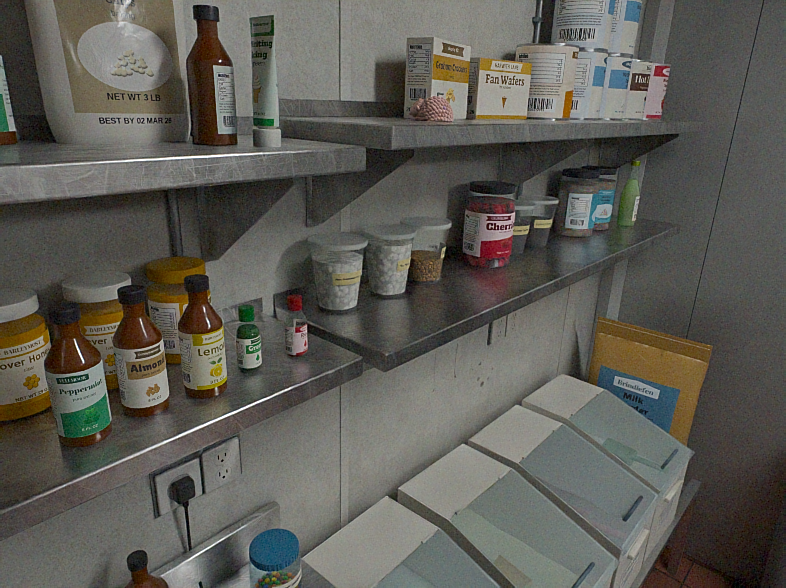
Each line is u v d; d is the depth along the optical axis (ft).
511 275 4.446
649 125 5.059
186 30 2.746
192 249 3.065
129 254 2.813
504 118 4.385
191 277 2.383
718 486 7.453
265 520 3.871
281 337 3.149
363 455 4.724
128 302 2.193
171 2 2.359
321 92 3.451
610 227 6.378
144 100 2.315
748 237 6.556
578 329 7.741
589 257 5.062
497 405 6.422
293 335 2.837
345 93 3.583
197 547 3.543
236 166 2.105
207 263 3.156
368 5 3.556
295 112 3.321
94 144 2.227
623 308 7.766
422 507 4.780
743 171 6.438
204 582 3.592
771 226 6.378
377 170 3.145
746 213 6.514
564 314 7.232
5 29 2.219
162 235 2.917
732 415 7.129
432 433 5.486
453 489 4.956
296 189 3.494
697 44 6.455
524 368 6.723
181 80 2.445
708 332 7.093
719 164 6.584
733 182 6.530
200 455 3.431
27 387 2.252
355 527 4.477
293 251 3.601
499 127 3.248
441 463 5.309
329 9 3.342
